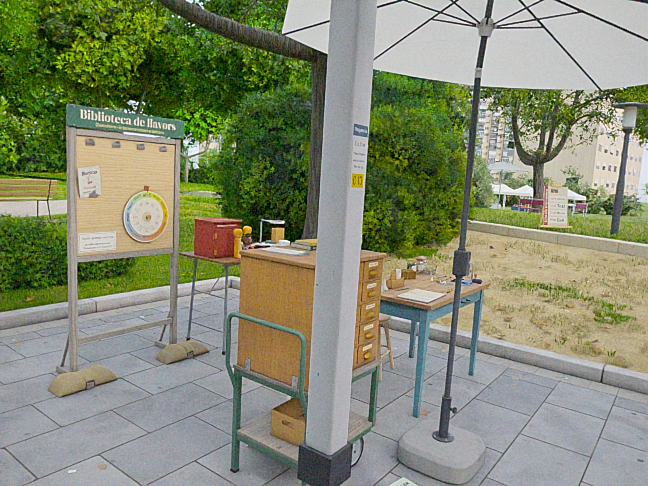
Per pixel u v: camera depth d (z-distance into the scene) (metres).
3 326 4.299
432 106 10.630
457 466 2.442
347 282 0.668
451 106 17.426
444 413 2.627
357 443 2.582
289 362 2.178
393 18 2.644
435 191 8.049
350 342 0.694
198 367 3.757
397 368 3.976
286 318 2.170
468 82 3.346
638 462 2.747
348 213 0.649
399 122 7.730
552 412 3.329
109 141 3.381
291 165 7.847
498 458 2.723
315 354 0.691
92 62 24.422
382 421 3.078
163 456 2.557
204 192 16.101
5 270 4.924
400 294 3.244
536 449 2.838
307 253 2.299
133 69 26.555
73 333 3.339
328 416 0.685
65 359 3.745
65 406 3.016
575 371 3.994
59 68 23.967
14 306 4.567
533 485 2.485
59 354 3.836
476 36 2.836
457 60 3.091
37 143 26.165
